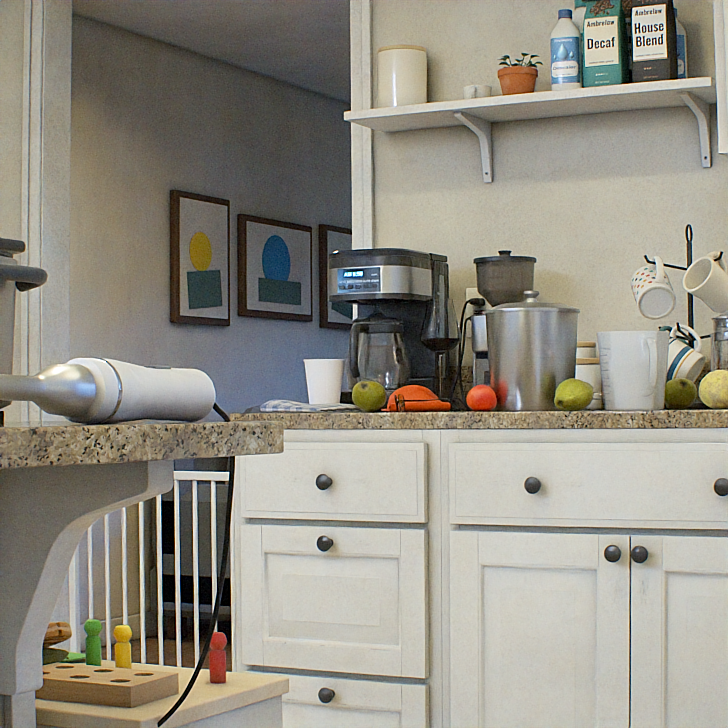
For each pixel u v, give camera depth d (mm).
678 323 3198
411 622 3029
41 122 4317
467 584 2977
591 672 2866
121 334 6286
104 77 6210
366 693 3071
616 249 3547
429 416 3040
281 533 3167
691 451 2781
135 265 6377
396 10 3816
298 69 7158
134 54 6389
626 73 3404
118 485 1549
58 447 1271
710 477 2764
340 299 3482
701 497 2770
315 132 7693
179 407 1510
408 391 3358
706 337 3283
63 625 1914
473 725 2964
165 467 1558
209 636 1649
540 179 3635
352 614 3090
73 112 6034
